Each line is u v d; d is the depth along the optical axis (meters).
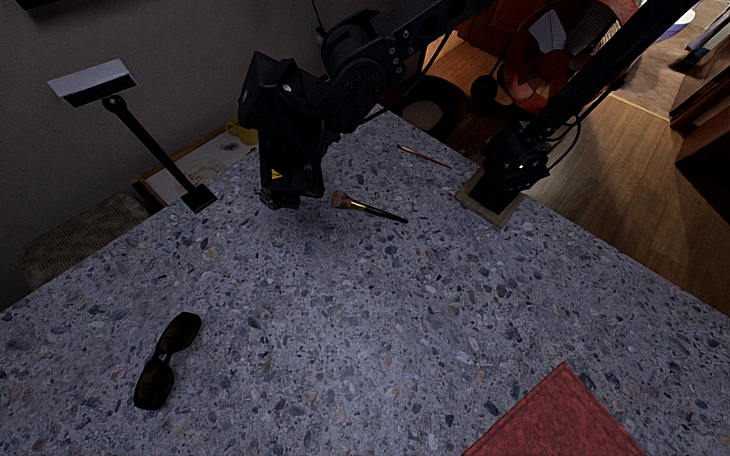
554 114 0.424
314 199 0.634
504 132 0.496
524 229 0.615
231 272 0.540
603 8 1.400
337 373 0.460
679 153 1.870
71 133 0.787
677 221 1.599
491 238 0.601
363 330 0.495
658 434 0.434
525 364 0.478
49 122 0.738
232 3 0.887
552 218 0.633
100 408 0.424
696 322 0.526
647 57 2.502
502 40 2.282
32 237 0.875
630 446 0.422
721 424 0.444
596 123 2.011
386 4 1.408
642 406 0.453
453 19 0.251
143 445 0.404
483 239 0.599
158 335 0.478
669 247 1.510
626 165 1.810
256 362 0.463
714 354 0.498
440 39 2.521
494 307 0.525
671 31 1.942
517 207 0.632
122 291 0.513
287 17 1.055
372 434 0.421
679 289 0.558
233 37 0.954
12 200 0.782
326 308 0.512
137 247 0.558
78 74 0.350
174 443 0.406
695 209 1.648
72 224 0.826
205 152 1.034
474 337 0.497
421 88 1.952
